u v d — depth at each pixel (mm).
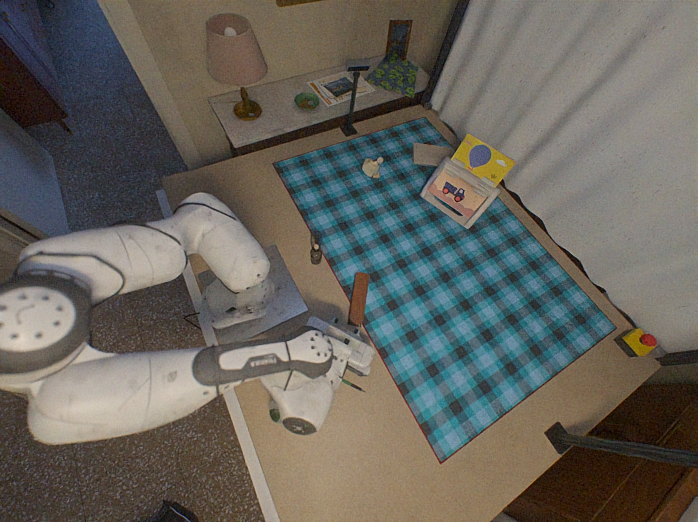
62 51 2593
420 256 1048
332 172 1187
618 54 794
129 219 1905
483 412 832
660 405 1163
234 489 1335
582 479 1050
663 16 694
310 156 1215
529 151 1118
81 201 1930
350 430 780
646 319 977
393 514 708
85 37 2716
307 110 1344
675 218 821
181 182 1090
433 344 907
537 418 841
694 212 781
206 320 875
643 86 775
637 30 746
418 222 1116
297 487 713
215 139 1516
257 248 579
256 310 877
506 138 1158
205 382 409
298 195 1116
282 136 1347
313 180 1157
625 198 889
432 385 852
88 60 2574
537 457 796
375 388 833
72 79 2445
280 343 498
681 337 905
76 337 323
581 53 851
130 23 981
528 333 955
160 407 388
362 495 719
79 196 1945
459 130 1344
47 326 299
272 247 991
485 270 1048
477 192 1038
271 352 478
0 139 1577
